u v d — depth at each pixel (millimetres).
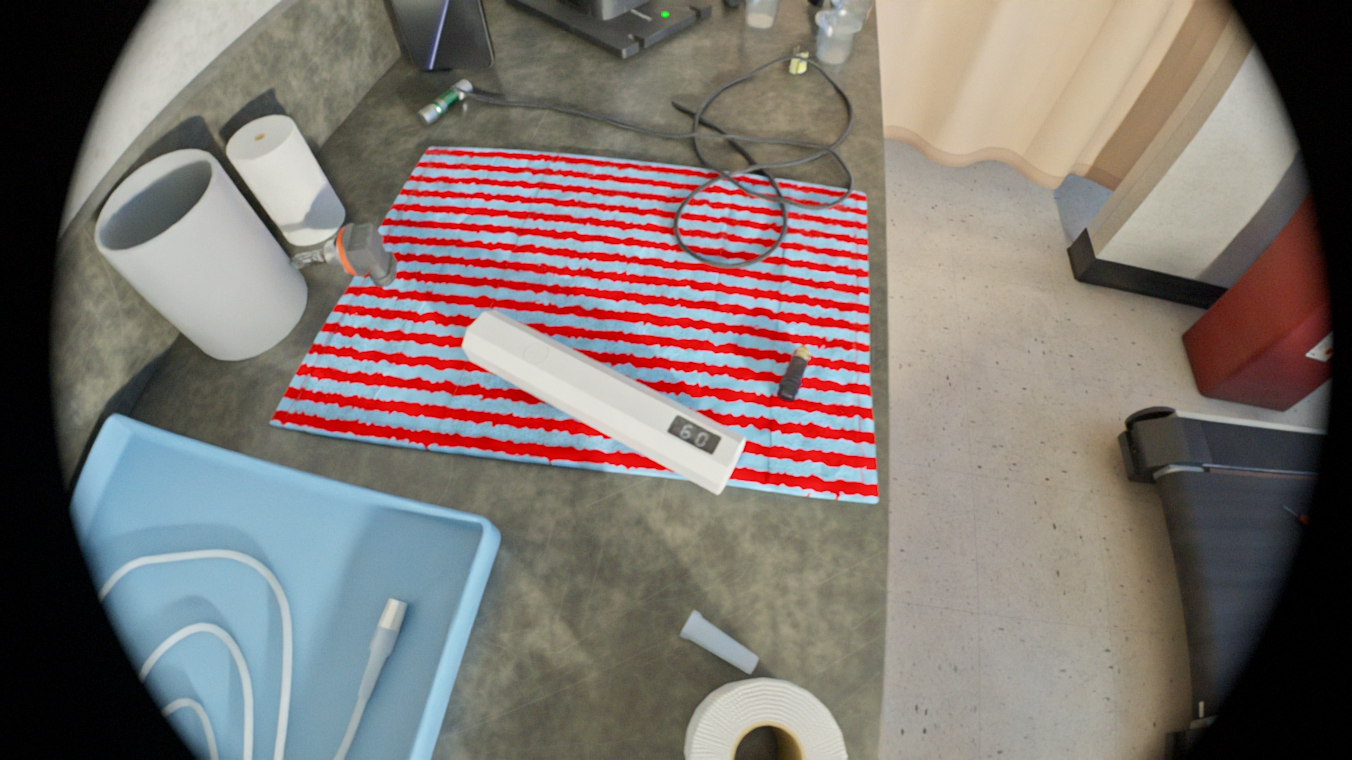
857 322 333
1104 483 1224
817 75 483
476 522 247
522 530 265
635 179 395
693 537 266
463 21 435
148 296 253
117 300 269
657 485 280
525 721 222
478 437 286
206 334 283
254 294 287
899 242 1610
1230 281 1422
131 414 287
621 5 508
